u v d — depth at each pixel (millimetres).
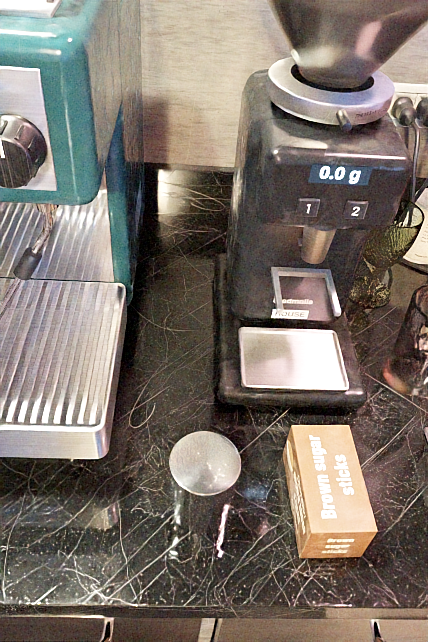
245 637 696
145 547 586
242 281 715
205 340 808
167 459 663
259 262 686
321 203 555
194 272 917
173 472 547
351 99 538
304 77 616
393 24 473
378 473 669
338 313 640
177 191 990
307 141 534
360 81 603
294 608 556
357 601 562
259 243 666
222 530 605
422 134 941
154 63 851
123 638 692
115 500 621
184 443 572
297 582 571
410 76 871
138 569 569
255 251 675
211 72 862
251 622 652
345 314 815
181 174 966
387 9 454
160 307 851
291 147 524
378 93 554
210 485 540
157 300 862
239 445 684
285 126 554
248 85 657
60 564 567
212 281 904
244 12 802
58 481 633
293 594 562
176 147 952
